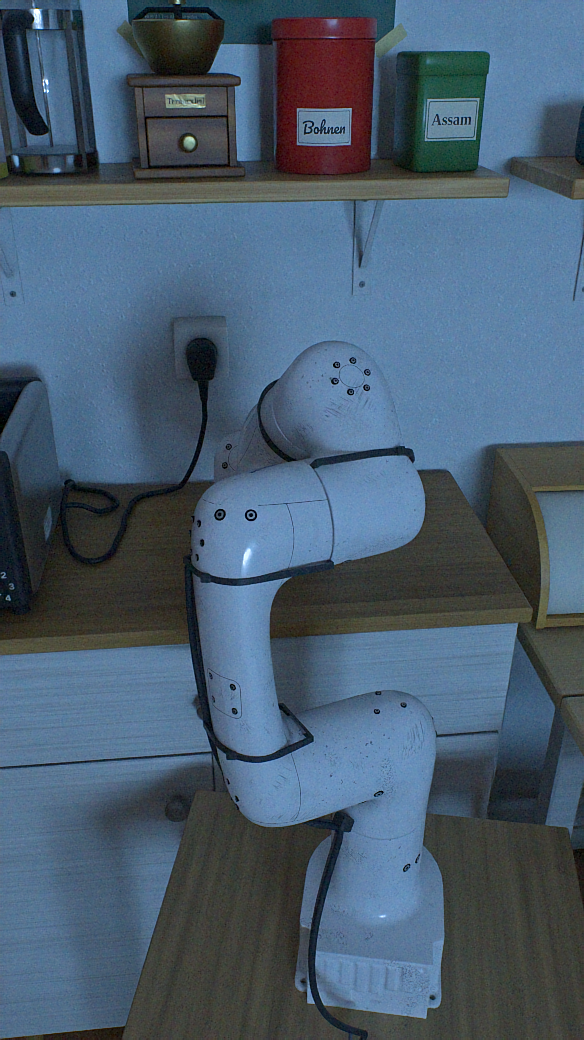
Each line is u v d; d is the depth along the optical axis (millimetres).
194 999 754
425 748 667
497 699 1013
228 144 888
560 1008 746
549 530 1073
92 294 1079
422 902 753
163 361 1130
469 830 915
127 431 1173
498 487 1210
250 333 1123
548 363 1186
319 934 726
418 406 1198
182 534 1081
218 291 1093
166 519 1115
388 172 924
